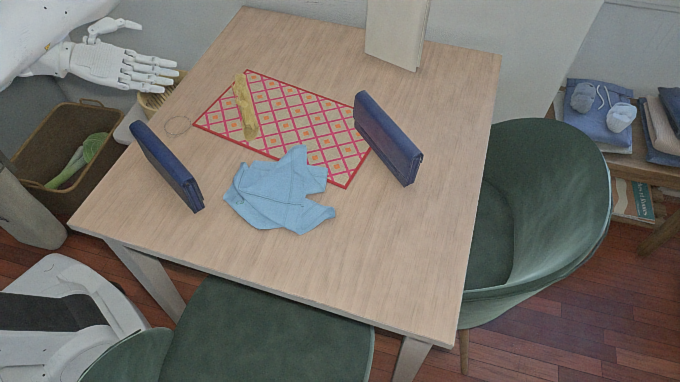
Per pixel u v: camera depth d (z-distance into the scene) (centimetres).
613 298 153.7
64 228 165.5
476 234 115.2
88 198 87.7
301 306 103.8
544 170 107.7
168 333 98.2
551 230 98.7
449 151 94.8
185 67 156.4
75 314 103.8
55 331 95.6
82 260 162.9
